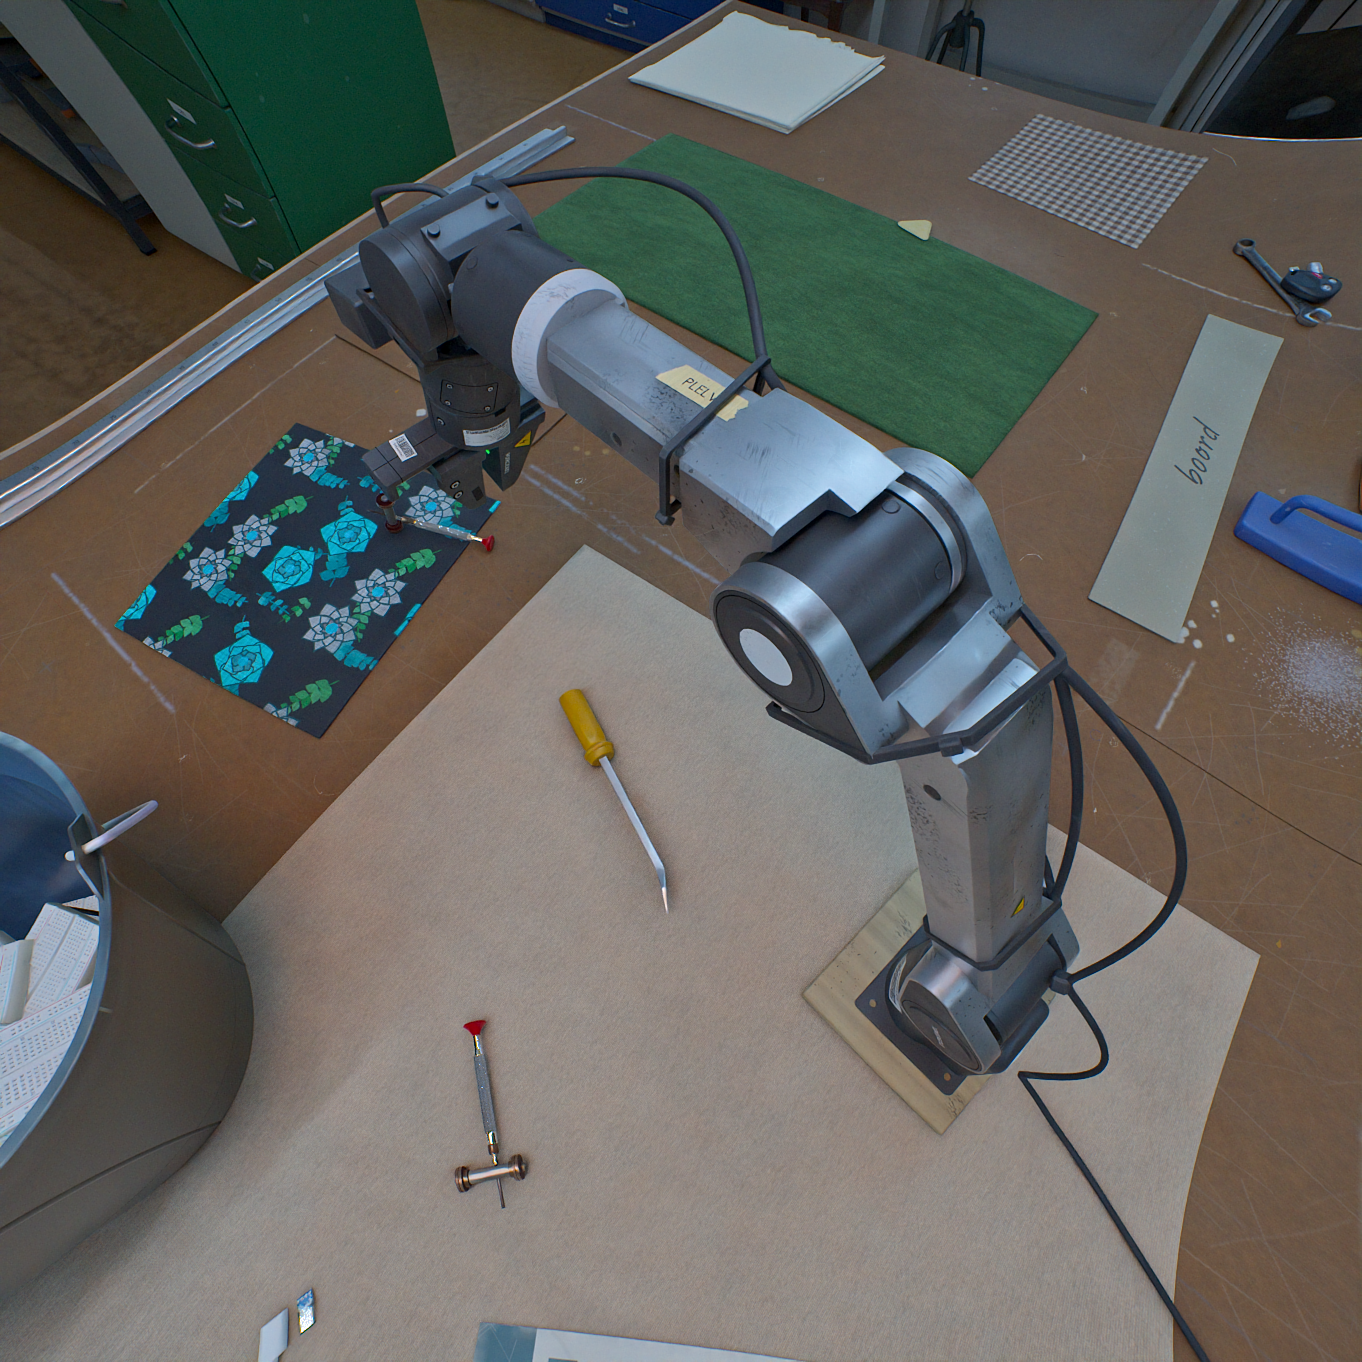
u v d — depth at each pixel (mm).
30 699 686
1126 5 2435
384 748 658
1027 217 1008
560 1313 468
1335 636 692
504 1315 468
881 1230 486
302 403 856
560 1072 538
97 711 679
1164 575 724
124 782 646
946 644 273
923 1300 467
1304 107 1989
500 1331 463
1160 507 763
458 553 750
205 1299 480
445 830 622
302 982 568
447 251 330
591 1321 465
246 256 2178
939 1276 473
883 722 265
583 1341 460
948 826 298
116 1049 373
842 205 1012
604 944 579
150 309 2363
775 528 255
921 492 272
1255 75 2076
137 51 1738
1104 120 1129
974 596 287
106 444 832
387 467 467
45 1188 366
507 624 713
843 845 610
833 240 973
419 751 655
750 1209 495
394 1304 472
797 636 249
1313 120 1962
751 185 1036
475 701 676
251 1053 543
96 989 344
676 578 735
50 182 2664
